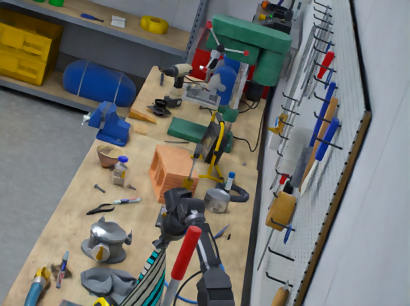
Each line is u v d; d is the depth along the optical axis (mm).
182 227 2930
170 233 2960
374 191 2020
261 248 3972
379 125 2194
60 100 7282
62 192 6157
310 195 2779
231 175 4474
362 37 2916
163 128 5174
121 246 3686
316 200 2627
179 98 5495
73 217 3890
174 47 7080
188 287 3656
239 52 4931
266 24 5259
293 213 3044
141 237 3900
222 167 4760
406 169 1788
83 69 7382
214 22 4938
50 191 6123
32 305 3195
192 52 6131
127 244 3683
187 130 5155
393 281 1627
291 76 5195
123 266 3660
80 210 3959
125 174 4381
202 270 2781
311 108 3462
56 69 7778
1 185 6013
